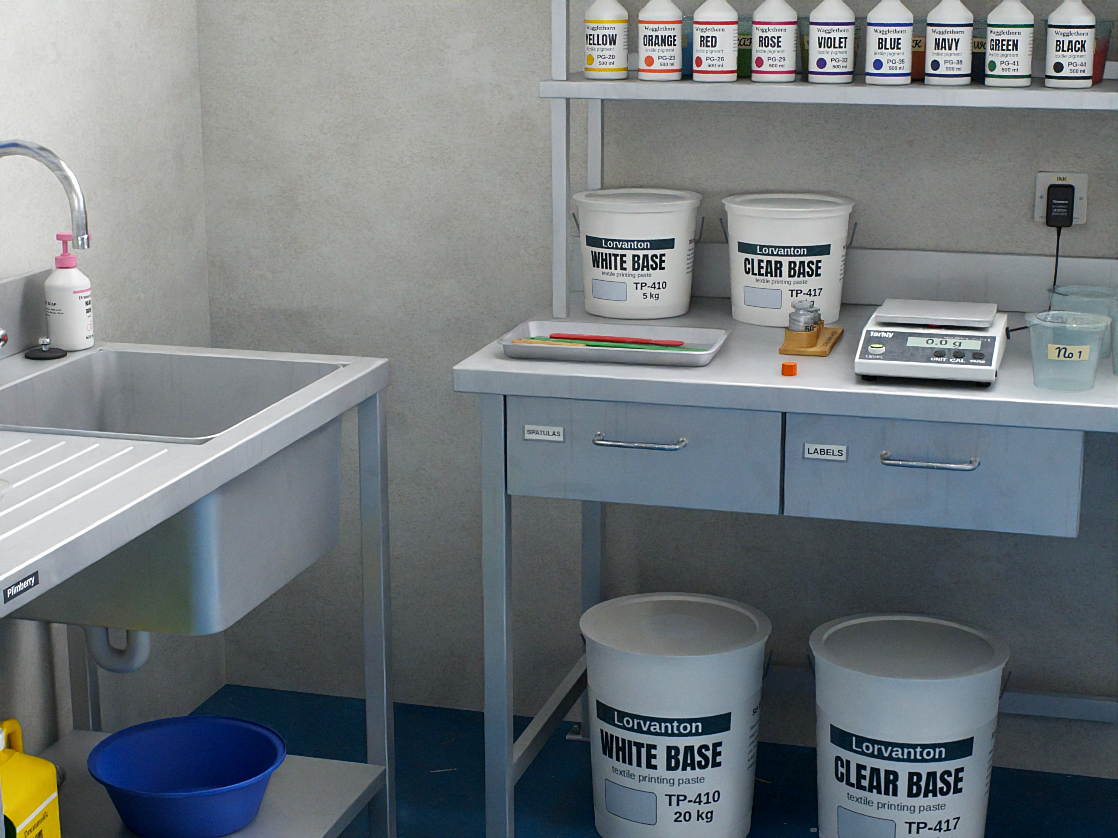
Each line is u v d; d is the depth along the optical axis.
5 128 3.125
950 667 3.134
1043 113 3.356
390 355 3.791
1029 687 3.594
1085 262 3.354
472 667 3.897
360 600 3.931
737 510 2.953
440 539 3.852
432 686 3.931
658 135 3.549
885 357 2.856
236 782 3.118
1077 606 3.535
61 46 3.273
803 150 3.483
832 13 3.149
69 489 2.389
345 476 3.877
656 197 3.408
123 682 3.627
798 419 2.895
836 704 3.161
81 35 3.333
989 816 3.438
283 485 2.851
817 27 3.162
